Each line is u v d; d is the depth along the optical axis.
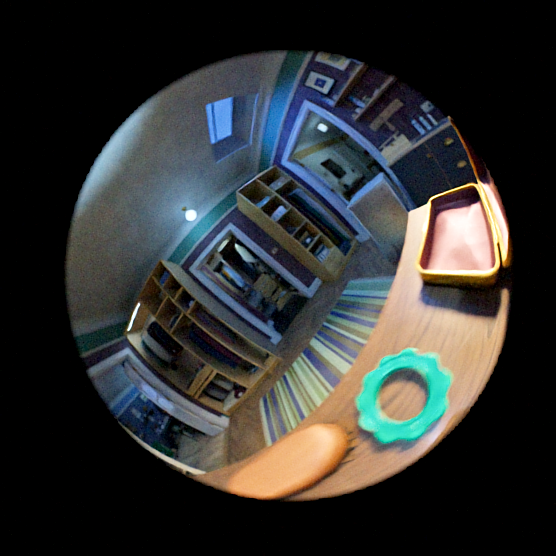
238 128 1.333
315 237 2.254
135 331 1.271
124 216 0.665
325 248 2.175
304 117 0.936
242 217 2.307
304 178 1.925
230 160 1.624
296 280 2.499
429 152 0.353
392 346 0.106
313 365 1.229
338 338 1.253
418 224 0.167
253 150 1.773
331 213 2.234
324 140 3.209
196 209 1.910
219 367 1.573
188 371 1.711
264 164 2.100
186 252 1.971
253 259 2.637
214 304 1.871
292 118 1.012
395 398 0.062
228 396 1.673
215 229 2.151
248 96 0.703
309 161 2.887
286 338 2.178
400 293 0.140
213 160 1.345
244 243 2.371
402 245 1.036
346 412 0.086
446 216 0.104
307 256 2.165
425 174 0.528
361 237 2.235
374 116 0.540
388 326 0.127
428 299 0.097
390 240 1.095
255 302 3.390
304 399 0.931
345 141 3.626
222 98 0.492
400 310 0.126
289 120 1.057
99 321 0.567
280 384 1.347
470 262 0.055
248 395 1.589
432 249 0.116
